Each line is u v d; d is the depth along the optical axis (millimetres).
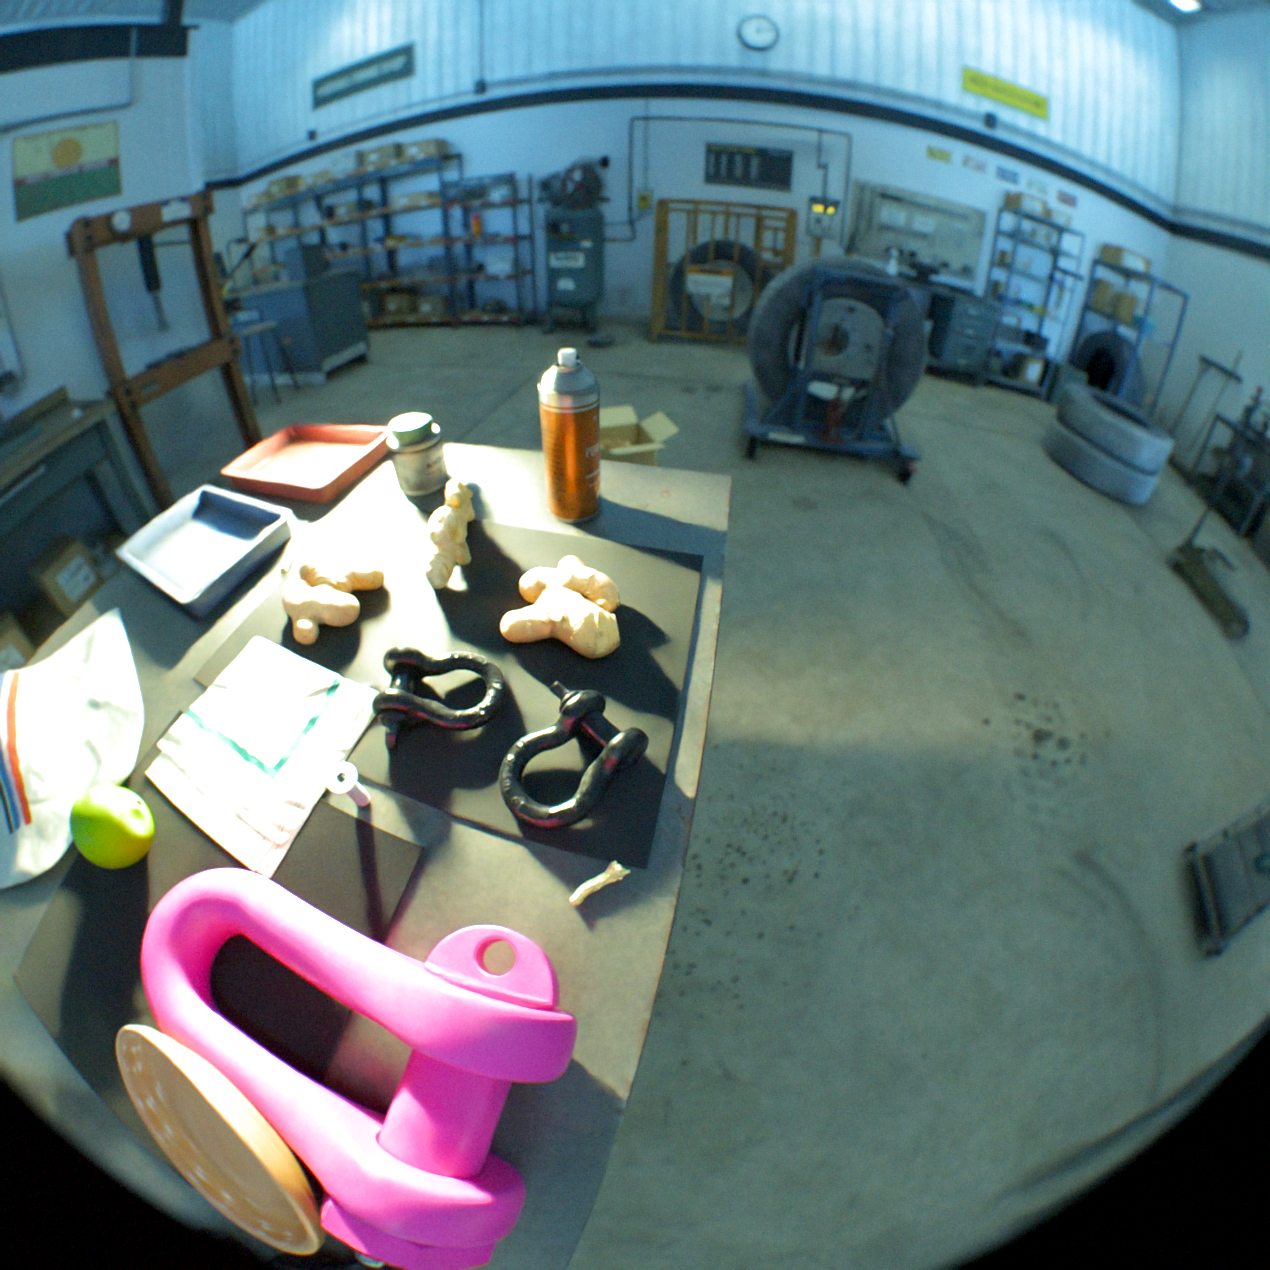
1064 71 2098
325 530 543
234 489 627
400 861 239
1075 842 714
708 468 2402
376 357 4303
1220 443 2224
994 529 1956
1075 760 923
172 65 1043
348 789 247
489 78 3821
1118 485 2155
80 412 982
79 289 1136
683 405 3106
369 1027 143
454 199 4582
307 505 590
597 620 386
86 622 363
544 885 239
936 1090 318
